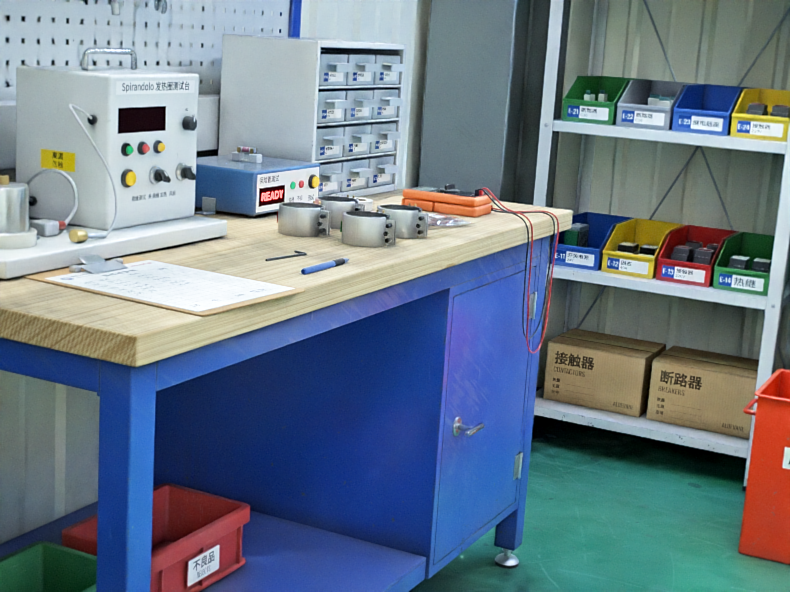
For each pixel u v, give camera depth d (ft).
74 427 8.611
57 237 6.271
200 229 6.909
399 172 12.330
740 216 12.616
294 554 8.006
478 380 8.381
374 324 8.025
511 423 9.061
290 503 8.536
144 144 6.649
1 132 7.030
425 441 7.987
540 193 12.046
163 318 5.189
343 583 7.639
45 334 5.111
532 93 13.219
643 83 12.321
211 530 7.340
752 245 12.343
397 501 8.149
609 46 12.956
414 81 12.320
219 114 8.825
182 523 7.940
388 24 11.681
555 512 10.775
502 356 8.703
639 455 12.398
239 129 8.740
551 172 13.257
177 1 8.595
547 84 11.848
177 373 5.364
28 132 6.665
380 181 9.454
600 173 13.205
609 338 12.838
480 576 9.416
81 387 5.219
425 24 12.344
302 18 10.369
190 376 5.452
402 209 7.738
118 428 5.162
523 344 9.034
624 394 12.286
